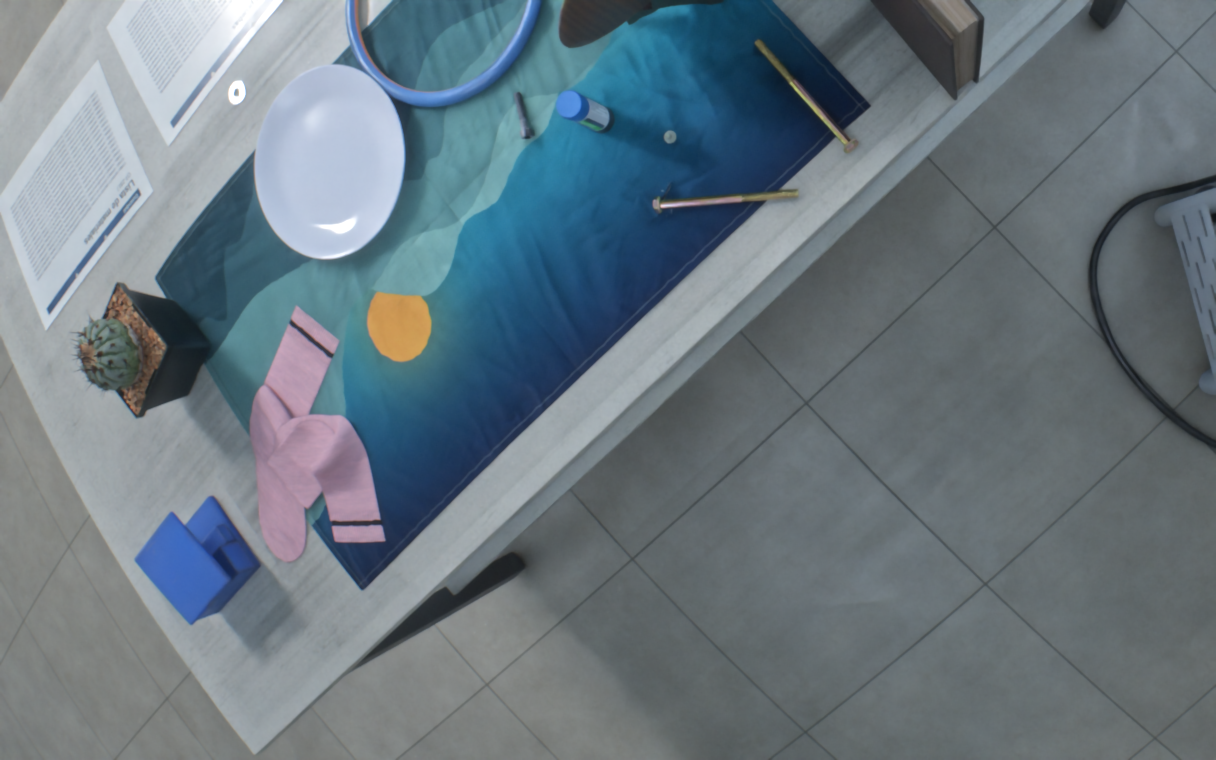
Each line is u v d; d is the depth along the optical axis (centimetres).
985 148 191.8
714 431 182.8
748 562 178.5
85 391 95.9
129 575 91.7
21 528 173.8
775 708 173.2
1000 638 175.9
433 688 172.3
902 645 175.7
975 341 185.7
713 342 156.6
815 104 101.0
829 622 176.5
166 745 165.2
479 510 94.8
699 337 98.2
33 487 176.3
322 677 90.7
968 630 176.2
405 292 98.6
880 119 101.8
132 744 164.2
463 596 150.9
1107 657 175.0
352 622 92.1
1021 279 187.7
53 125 101.8
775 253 99.6
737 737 171.9
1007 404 183.7
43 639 168.0
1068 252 188.5
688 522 179.8
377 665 172.8
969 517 180.1
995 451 182.2
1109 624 176.2
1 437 178.2
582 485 180.8
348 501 94.3
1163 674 174.2
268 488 94.3
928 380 184.5
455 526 94.5
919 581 177.9
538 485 95.4
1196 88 193.6
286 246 99.4
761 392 184.2
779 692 173.8
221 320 97.8
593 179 100.7
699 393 184.1
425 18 103.8
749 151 101.2
